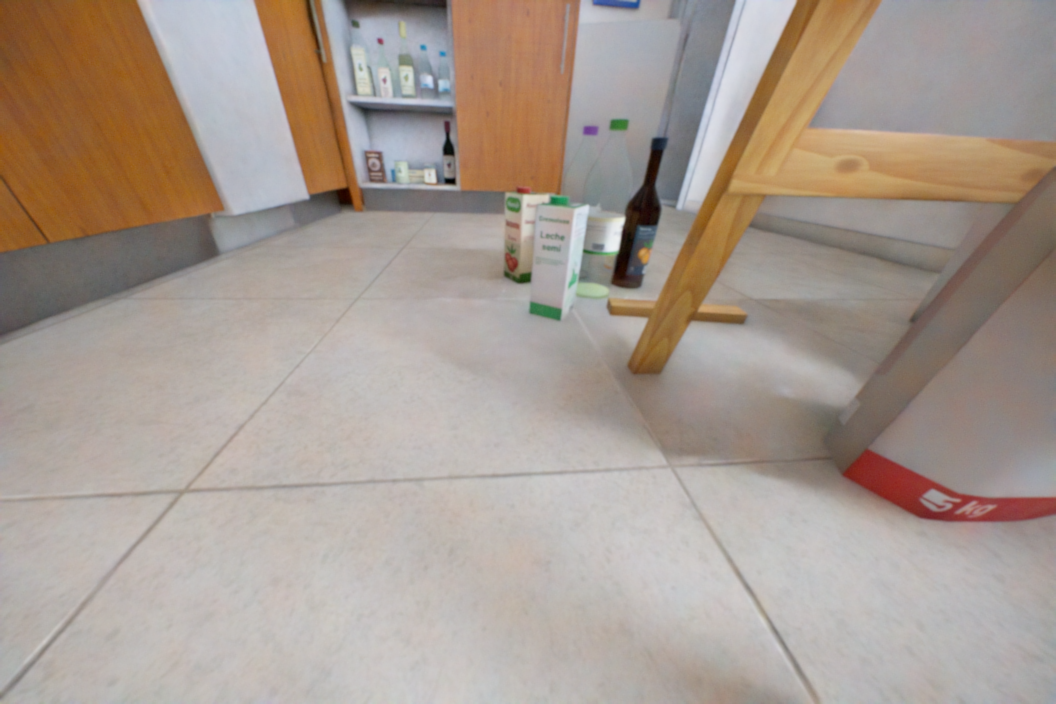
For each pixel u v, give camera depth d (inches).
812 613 8.32
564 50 53.89
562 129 61.12
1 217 17.39
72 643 7.32
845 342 21.97
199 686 6.81
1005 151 10.75
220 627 7.66
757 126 9.49
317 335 20.23
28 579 8.37
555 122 60.42
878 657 7.61
